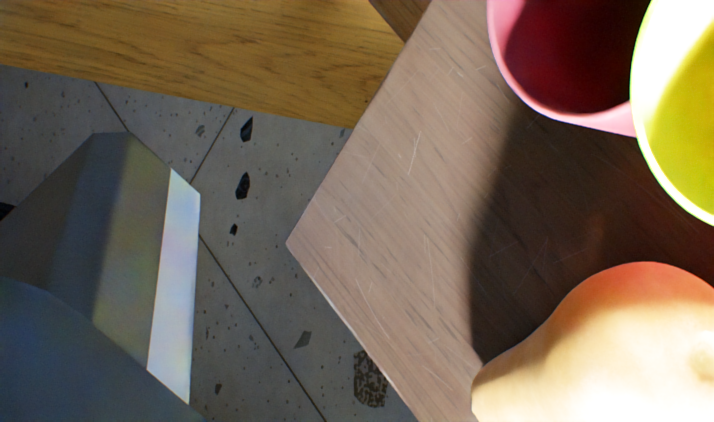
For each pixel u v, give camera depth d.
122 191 0.096
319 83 1.333
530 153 0.561
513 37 0.455
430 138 0.599
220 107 1.901
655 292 0.454
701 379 0.450
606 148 0.535
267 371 1.790
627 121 0.421
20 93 2.256
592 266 0.535
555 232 0.549
